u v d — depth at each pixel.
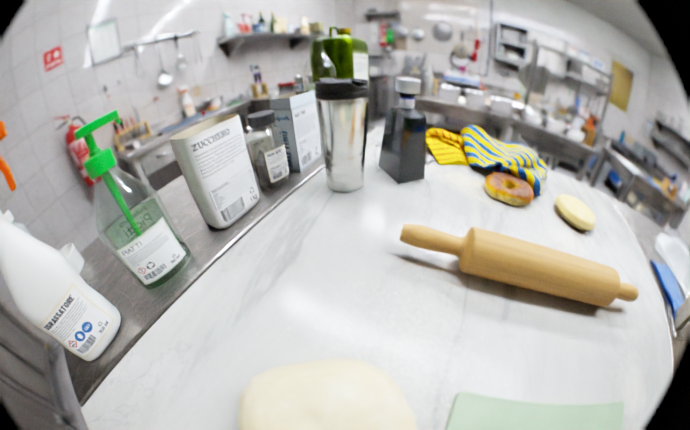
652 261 0.129
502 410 0.105
